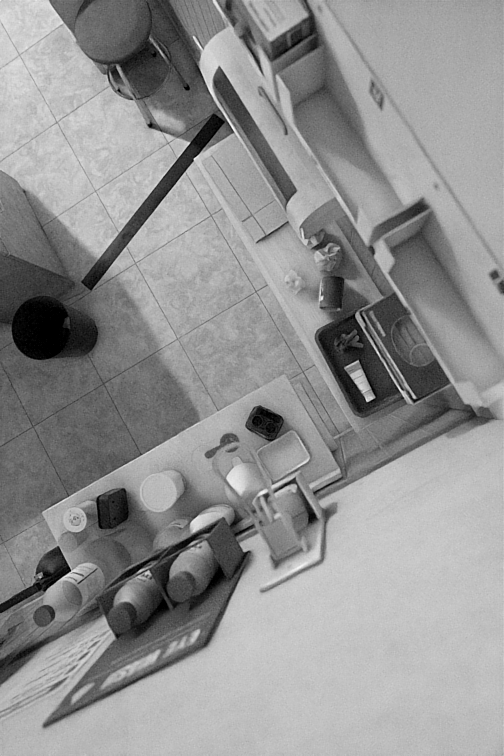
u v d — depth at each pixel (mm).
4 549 2258
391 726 306
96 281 2222
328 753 313
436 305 712
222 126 2155
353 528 738
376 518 724
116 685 612
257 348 2102
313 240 1184
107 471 2190
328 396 2050
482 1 346
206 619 671
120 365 2195
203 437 1205
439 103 475
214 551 802
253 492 1128
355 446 1463
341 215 989
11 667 1107
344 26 577
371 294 1192
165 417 2156
